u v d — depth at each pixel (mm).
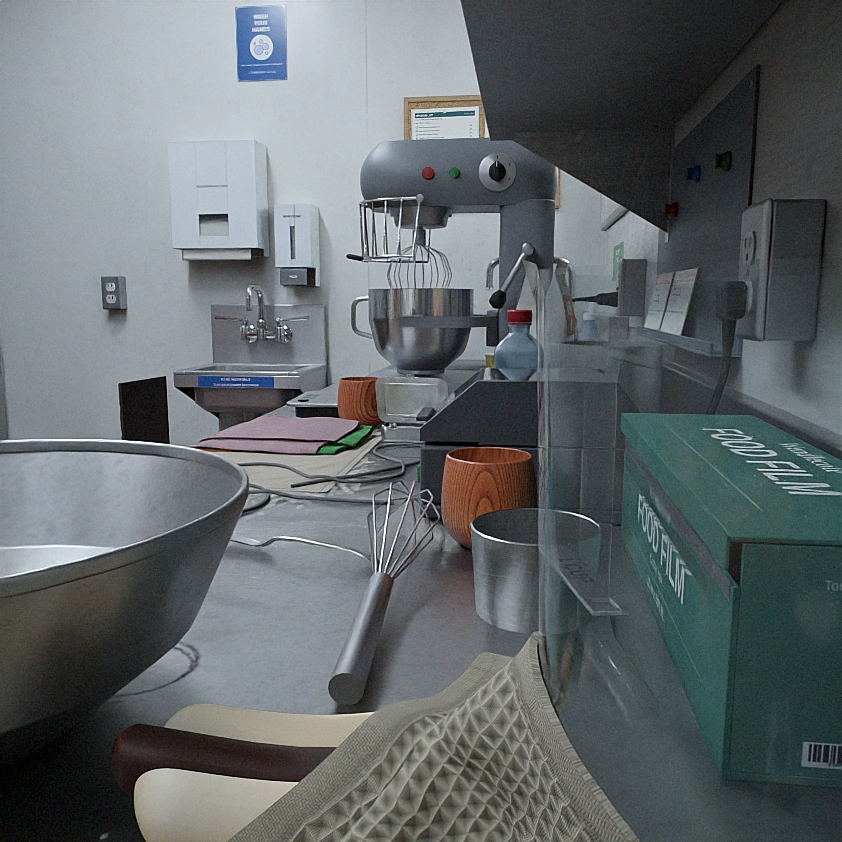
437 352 1525
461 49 2451
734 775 322
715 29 794
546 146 1276
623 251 1861
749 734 318
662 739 352
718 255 935
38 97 2654
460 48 2451
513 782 225
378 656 434
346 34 2490
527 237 1479
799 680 312
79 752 342
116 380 2777
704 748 345
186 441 2778
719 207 935
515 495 588
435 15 2445
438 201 1487
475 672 304
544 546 449
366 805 247
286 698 388
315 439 1009
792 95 697
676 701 386
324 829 243
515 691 227
